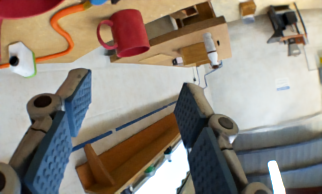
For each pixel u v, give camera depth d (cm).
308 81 223.9
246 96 302.8
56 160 5.4
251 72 288.4
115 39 35.7
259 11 232.7
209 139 6.6
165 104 140.9
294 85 243.9
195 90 9.4
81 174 61.0
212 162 5.9
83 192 61.6
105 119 80.8
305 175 256.8
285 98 259.3
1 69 41.3
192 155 7.9
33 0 12.0
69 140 7.1
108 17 35.7
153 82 129.1
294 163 274.5
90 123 72.5
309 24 191.9
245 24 271.9
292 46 204.6
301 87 235.5
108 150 76.9
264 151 302.2
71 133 8.1
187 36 66.6
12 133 42.8
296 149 269.9
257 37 266.0
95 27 39.2
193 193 170.9
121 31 34.2
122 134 89.5
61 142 6.0
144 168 73.8
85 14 31.2
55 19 26.5
